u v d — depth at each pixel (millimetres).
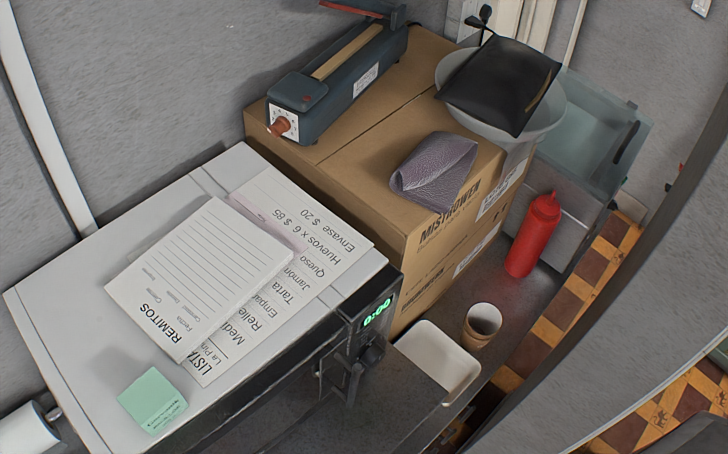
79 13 577
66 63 602
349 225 800
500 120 755
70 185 689
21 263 663
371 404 801
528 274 1116
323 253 694
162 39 693
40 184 626
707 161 493
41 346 586
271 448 748
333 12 916
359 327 661
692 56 1684
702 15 1532
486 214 957
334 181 767
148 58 694
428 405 794
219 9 735
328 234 716
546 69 830
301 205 752
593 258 2184
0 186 578
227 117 875
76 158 692
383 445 748
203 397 553
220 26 755
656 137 2024
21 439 678
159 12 664
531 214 994
